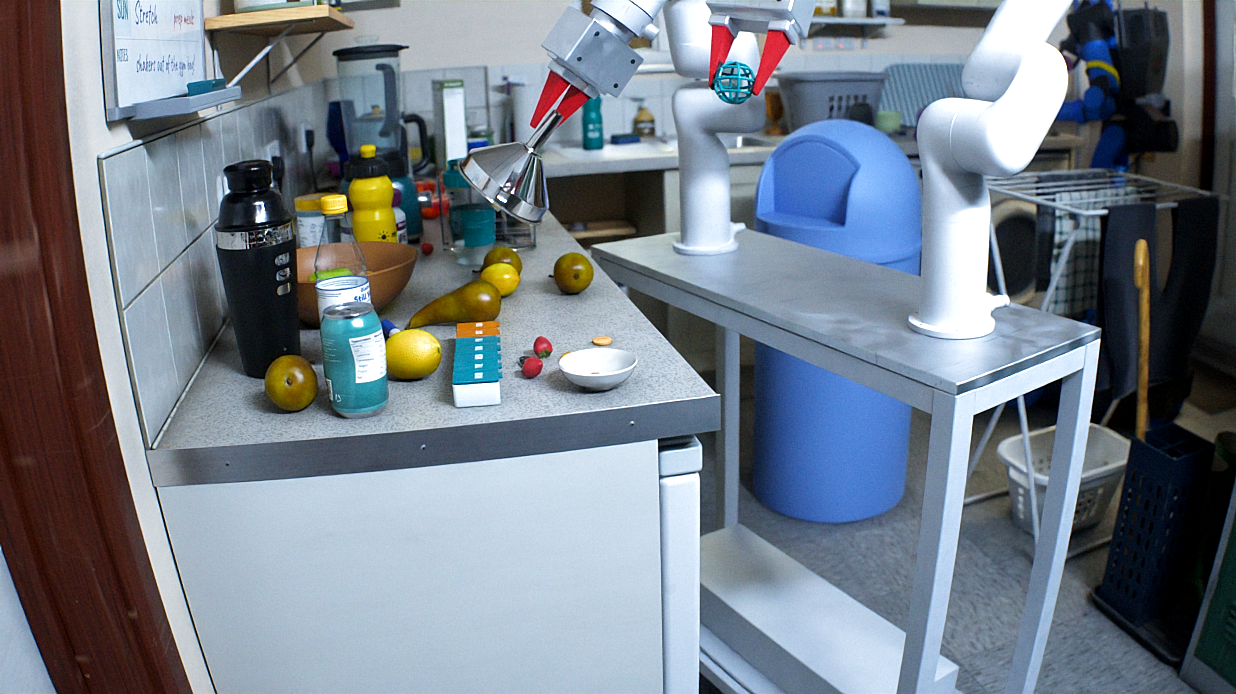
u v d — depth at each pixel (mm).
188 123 1149
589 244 3627
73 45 725
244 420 945
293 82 2404
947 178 1161
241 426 928
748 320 1392
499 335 1219
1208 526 1753
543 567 987
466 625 983
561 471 966
